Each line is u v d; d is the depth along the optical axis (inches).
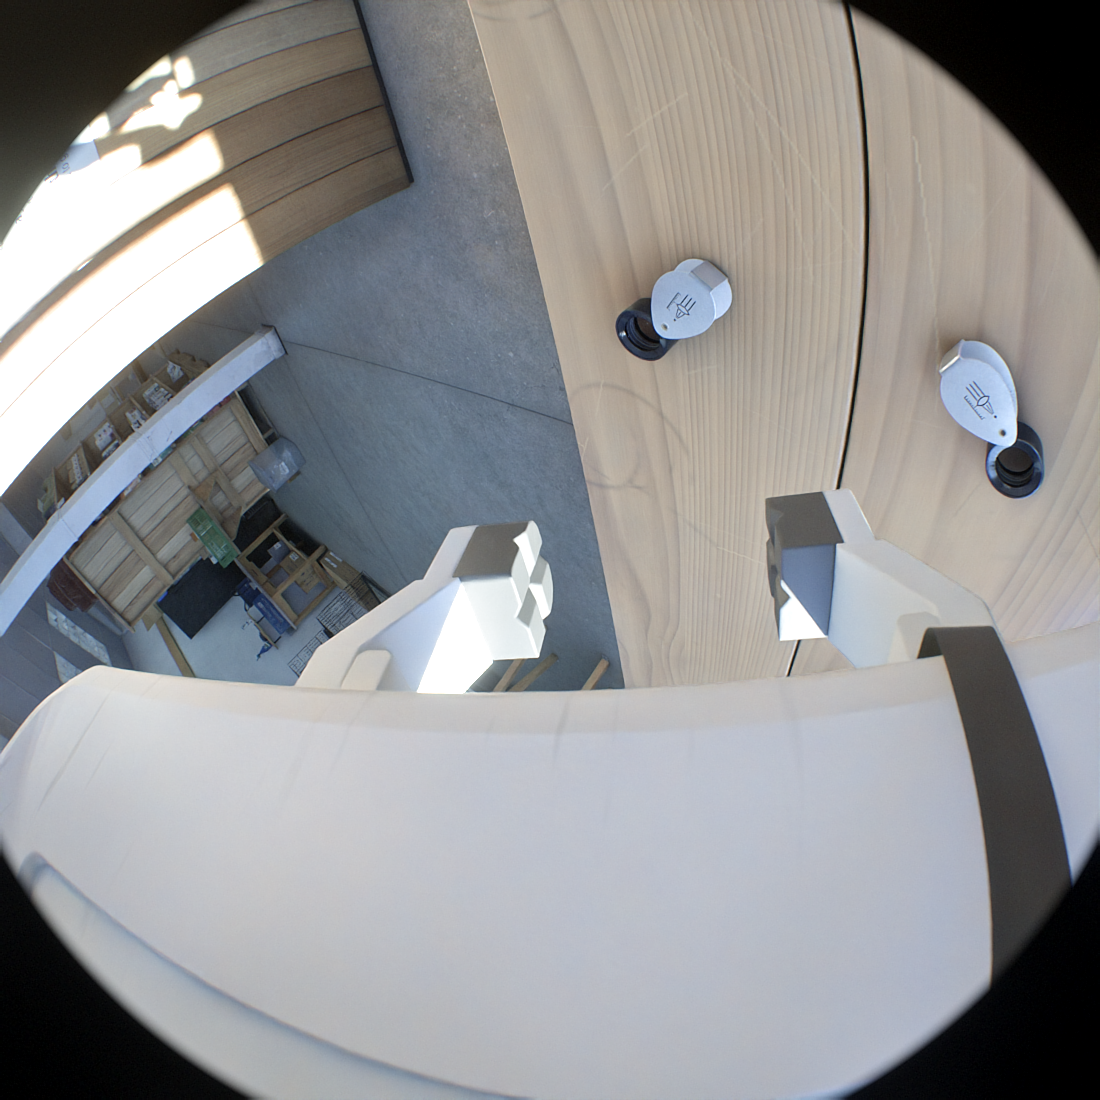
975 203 4.20
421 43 35.88
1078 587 6.18
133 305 35.85
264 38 29.40
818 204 5.91
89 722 2.38
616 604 18.35
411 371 83.54
